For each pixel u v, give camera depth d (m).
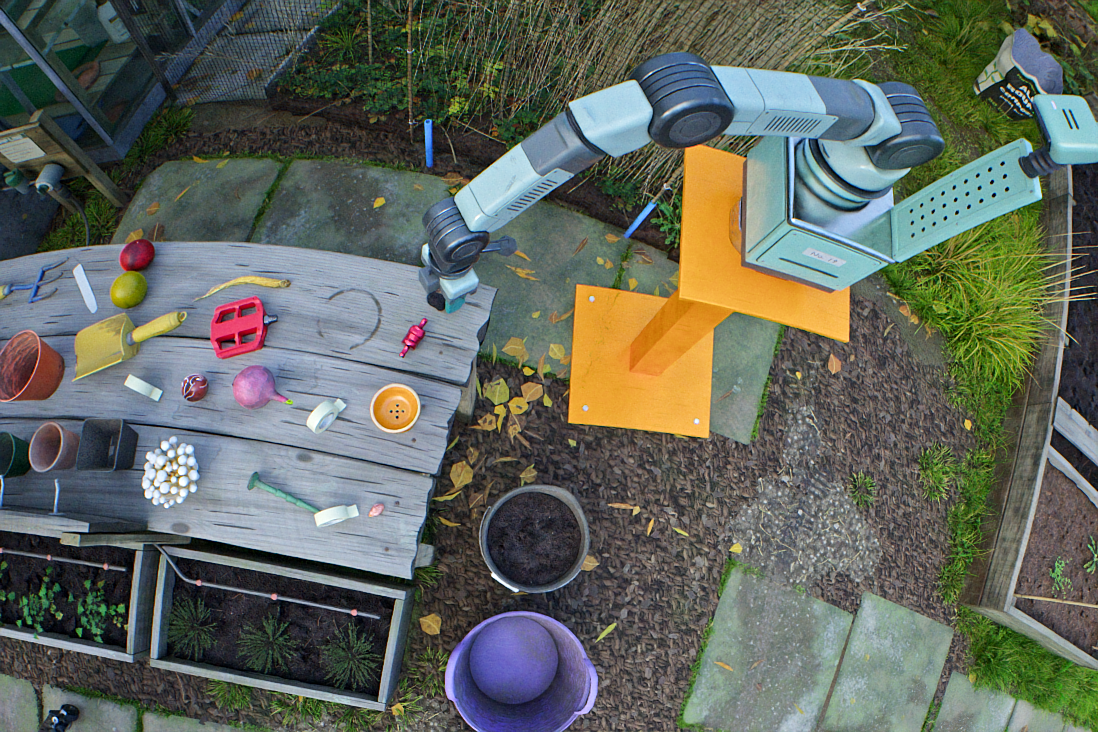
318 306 0.667
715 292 0.820
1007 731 2.656
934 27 1.173
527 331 1.446
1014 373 1.981
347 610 1.331
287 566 1.256
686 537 1.819
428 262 0.582
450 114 0.999
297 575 1.249
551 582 1.530
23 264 0.359
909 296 1.706
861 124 0.413
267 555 1.420
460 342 0.765
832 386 1.792
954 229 0.530
